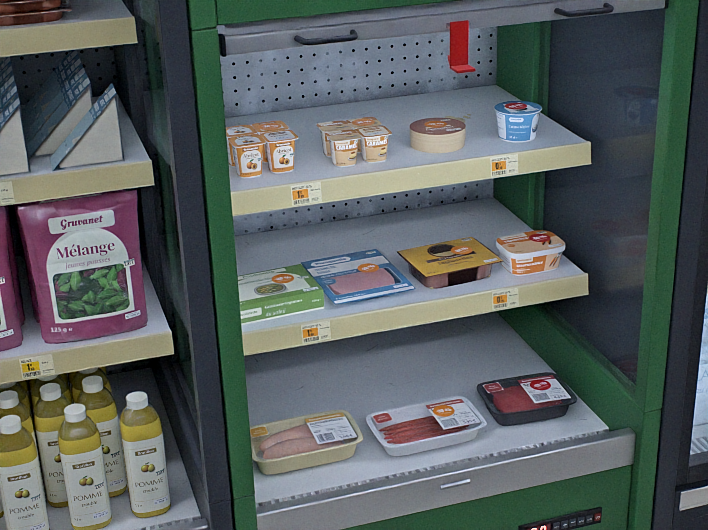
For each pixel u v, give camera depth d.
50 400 2.182
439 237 2.637
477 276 2.417
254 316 2.281
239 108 2.572
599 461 2.343
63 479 2.233
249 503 2.098
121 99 2.447
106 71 2.452
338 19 1.827
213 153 1.820
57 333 2.153
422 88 2.687
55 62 2.413
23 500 2.120
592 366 2.488
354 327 2.308
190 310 1.914
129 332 2.200
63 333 2.153
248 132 2.247
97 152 2.060
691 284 2.214
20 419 2.240
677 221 2.145
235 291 1.925
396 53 2.634
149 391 2.650
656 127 2.096
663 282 2.190
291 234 2.678
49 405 2.247
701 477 2.422
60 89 2.224
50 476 2.226
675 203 2.128
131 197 2.121
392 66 2.644
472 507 2.293
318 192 2.192
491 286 2.400
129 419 2.211
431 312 2.350
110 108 2.037
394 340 2.834
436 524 2.282
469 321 2.912
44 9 1.969
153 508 2.215
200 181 1.832
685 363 2.286
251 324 2.280
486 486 2.278
